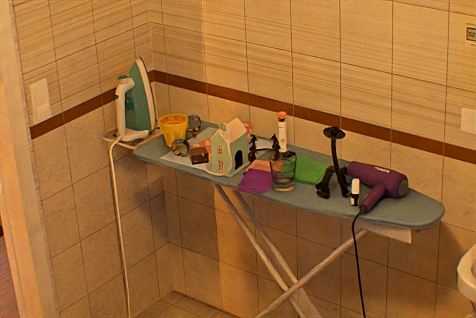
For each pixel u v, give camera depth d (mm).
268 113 3632
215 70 3715
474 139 3121
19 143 3441
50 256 3713
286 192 3218
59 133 3595
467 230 3272
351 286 3703
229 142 3294
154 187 4106
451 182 3240
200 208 4064
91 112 3703
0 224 4989
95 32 3616
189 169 3402
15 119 3399
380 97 3291
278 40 3471
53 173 3619
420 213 3048
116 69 3754
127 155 3924
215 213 4019
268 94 3597
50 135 3561
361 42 3254
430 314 3511
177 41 3781
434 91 3148
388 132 3324
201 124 3738
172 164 3443
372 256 3581
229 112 3753
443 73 3101
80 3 3519
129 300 4151
